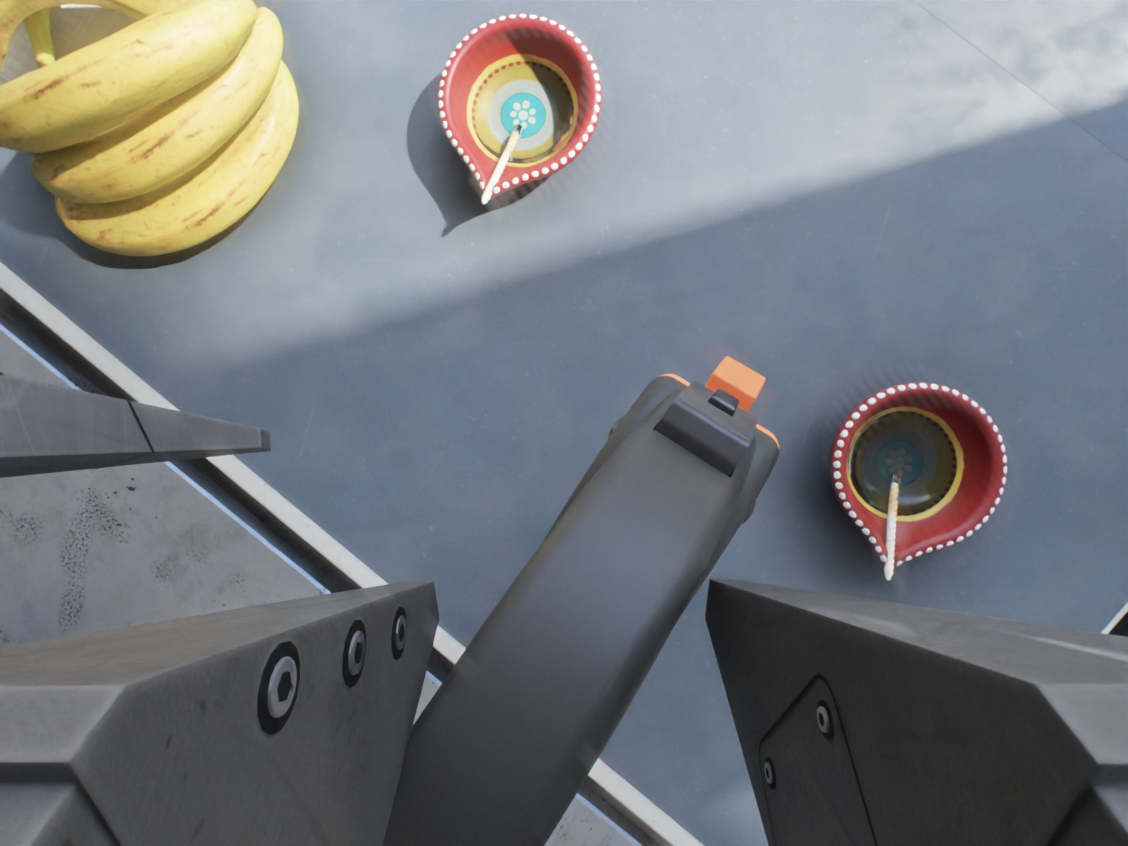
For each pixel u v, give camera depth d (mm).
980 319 306
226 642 54
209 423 140
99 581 344
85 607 345
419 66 320
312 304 326
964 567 309
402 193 322
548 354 319
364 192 323
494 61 305
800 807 76
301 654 64
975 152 305
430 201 321
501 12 318
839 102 309
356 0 322
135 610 343
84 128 252
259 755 55
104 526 343
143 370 331
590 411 318
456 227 321
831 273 310
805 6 309
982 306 306
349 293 324
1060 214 304
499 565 322
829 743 67
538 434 320
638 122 315
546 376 319
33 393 115
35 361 344
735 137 312
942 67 306
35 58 320
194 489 340
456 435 322
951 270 307
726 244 313
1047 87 303
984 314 306
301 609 78
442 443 323
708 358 314
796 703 77
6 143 261
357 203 323
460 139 292
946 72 306
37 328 375
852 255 310
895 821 54
